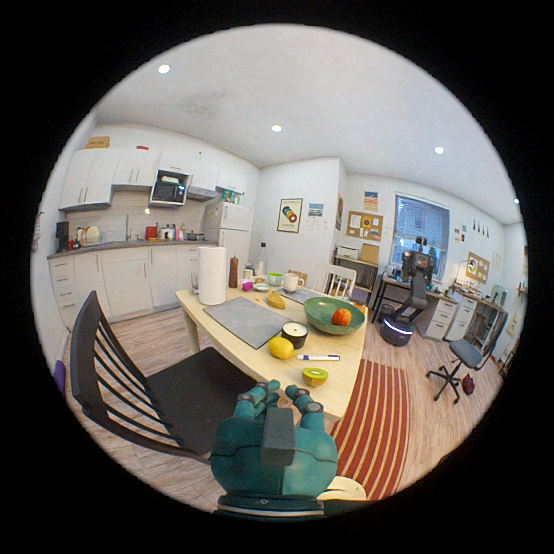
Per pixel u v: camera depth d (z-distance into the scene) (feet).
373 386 2.657
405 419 1.236
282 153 6.959
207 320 1.465
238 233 7.098
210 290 1.747
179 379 1.306
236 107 2.987
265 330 1.465
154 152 2.955
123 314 3.242
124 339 2.517
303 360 1.110
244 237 7.503
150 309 4.325
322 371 0.883
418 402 1.528
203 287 1.729
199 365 1.679
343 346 1.316
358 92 1.455
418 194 5.232
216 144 5.776
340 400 0.690
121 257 2.920
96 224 2.325
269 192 9.147
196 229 6.979
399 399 1.932
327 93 1.958
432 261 3.773
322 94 2.065
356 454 0.872
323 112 3.031
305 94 2.221
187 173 4.555
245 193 9.018
